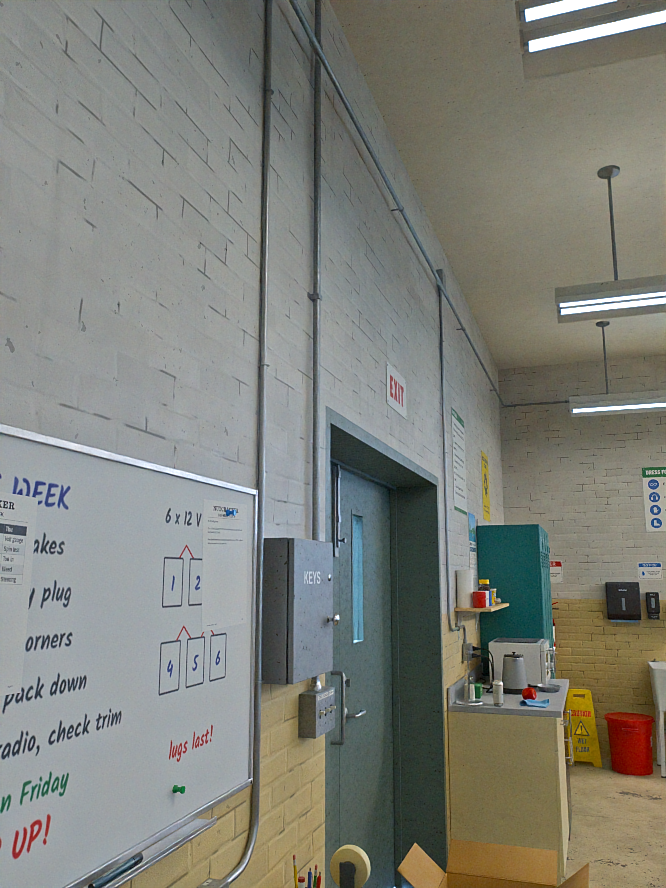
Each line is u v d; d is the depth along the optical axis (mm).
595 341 6712
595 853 4373
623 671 6772
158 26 1568
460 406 5148
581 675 6880
